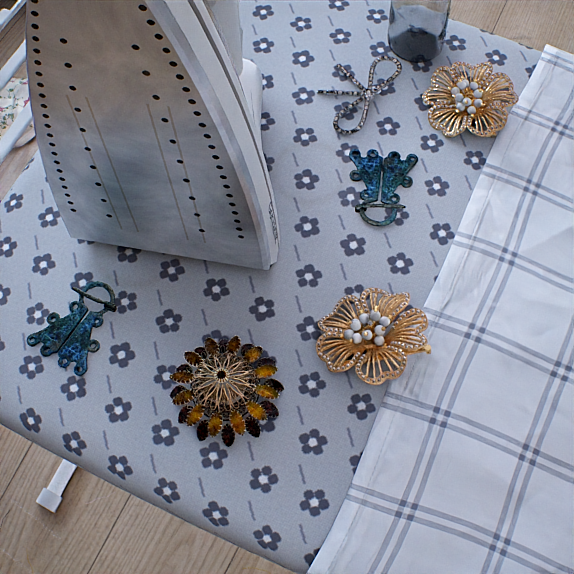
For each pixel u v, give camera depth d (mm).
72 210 478
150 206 456
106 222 483
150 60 345
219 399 465
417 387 486
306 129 566
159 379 494
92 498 1354
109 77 360
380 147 559
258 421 482
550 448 469
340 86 581
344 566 442
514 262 519
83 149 417
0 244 536
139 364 499
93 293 519
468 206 536
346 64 590
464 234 528
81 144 413
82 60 352
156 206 455
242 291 517
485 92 564
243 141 416
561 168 548
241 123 410
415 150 557
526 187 542
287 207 541
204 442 478
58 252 532
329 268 522
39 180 556
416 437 474
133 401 489
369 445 473
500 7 1786
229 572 1299
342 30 604
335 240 530
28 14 330
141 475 471
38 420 486
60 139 413
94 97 376
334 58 593
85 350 501
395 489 462
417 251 526
